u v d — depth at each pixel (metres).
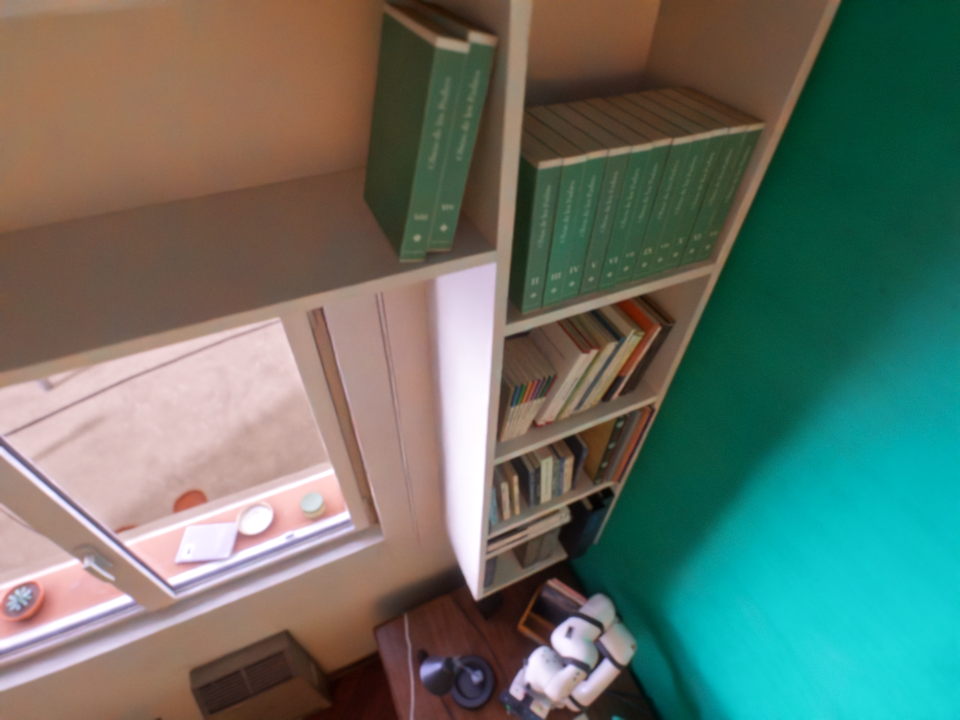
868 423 0.692
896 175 0.576
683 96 0.708
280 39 0.581
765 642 1.019
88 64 0.522
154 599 1.319
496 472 1.065
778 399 0.822
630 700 1.590
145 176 0.615
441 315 0.887
